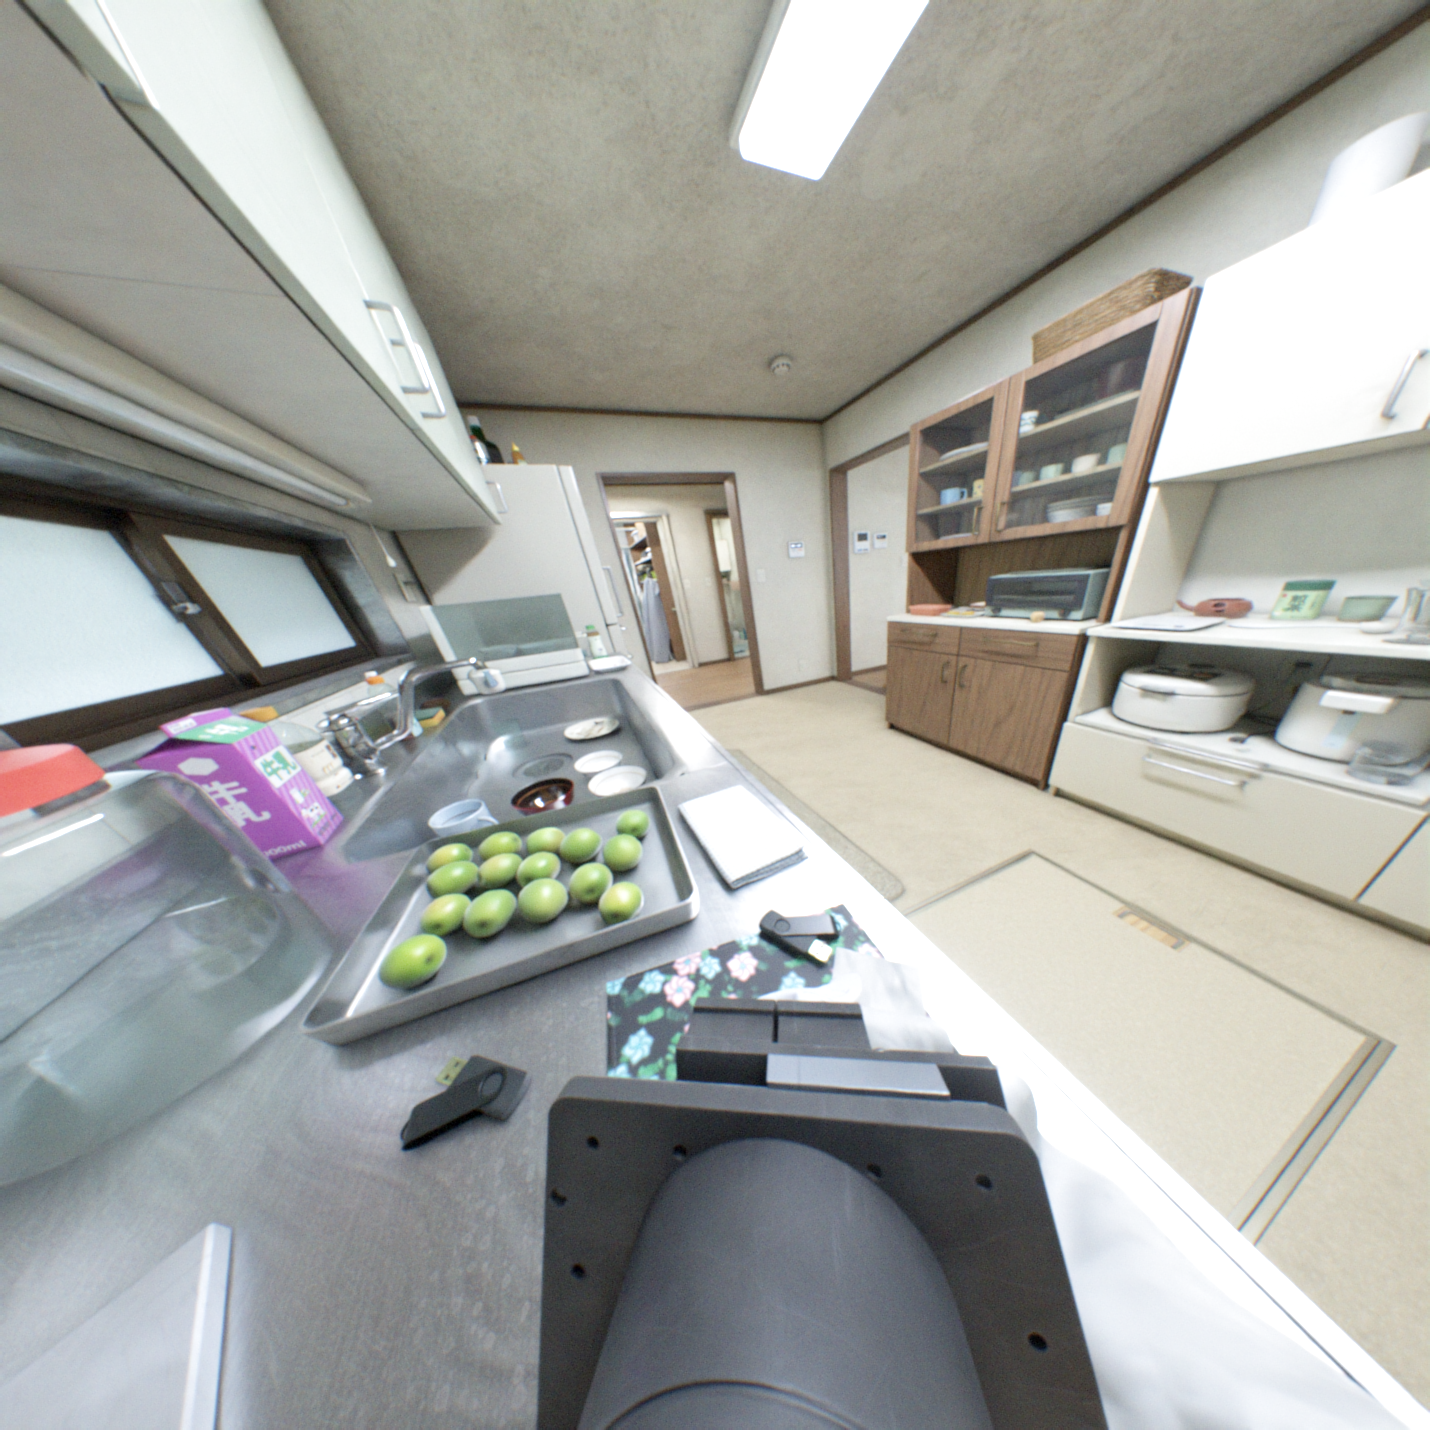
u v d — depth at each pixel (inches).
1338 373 29.59
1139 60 30.30
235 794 16.28
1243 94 33.44
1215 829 41.49
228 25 14.28
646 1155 3.21
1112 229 45.44
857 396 84.31
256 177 11.96
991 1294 2.67
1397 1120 23.37
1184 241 41.49
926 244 45.87
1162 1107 24.90
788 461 96.88
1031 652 52.72
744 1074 3.75
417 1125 7.70
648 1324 2.25
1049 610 52.83
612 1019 9.47
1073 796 55.62
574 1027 9.48
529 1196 6.87
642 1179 3.17
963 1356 2.31
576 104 29.41
